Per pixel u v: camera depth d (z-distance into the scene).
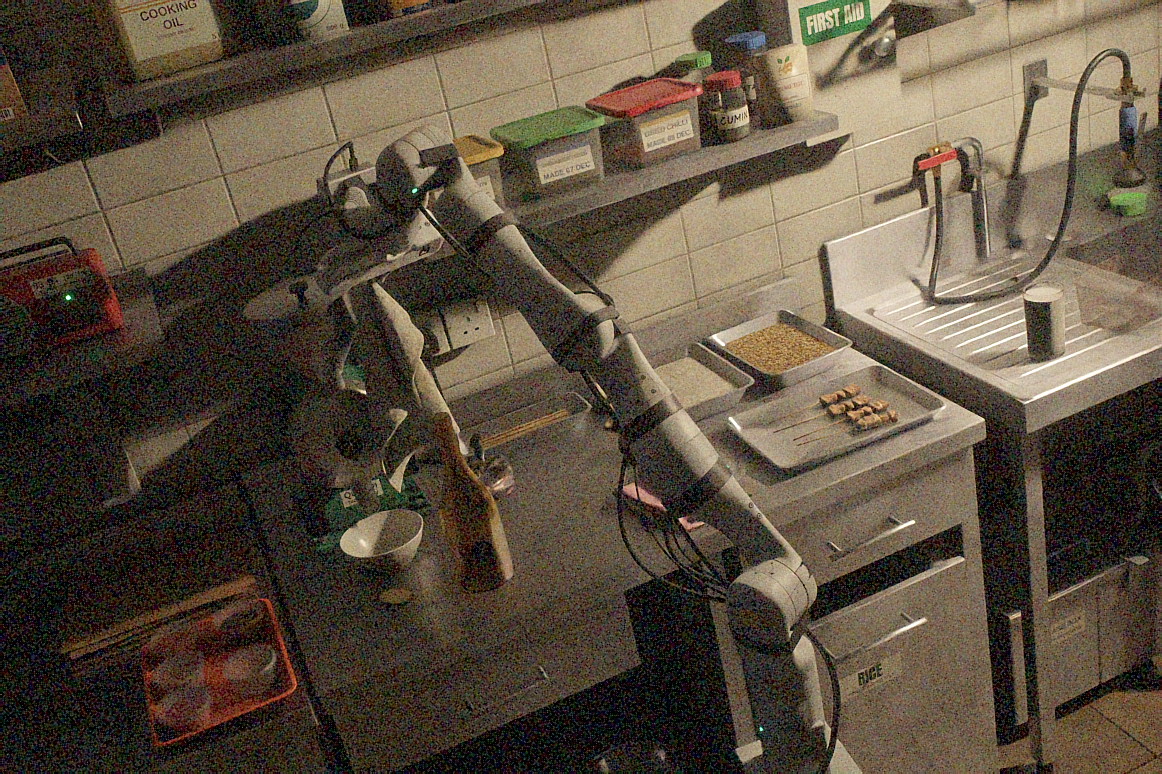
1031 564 2.243
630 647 1.927
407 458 2.039
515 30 2.148
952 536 2.184
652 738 2.509
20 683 1.934
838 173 2.496
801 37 2.230
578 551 1.936
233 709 1.755
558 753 2.525
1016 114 2.619
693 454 1.554
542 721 2.654
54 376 1.746
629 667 1.939
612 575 1.861
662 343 2.444
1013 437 2.155
